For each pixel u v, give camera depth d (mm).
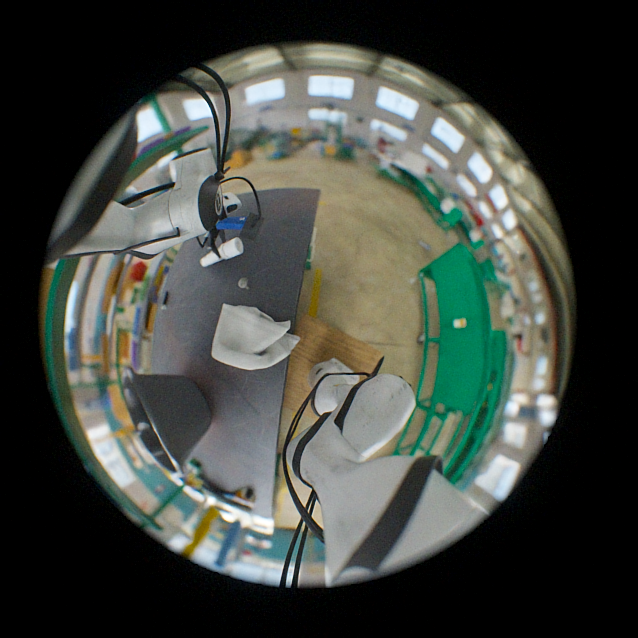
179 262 392
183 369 298
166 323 331
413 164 1132
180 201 61
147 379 113
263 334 308
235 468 210
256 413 283
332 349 492
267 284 358
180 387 204
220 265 376
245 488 162
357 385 184
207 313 341
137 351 520
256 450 248
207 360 311
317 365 469
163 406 108
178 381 217
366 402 135
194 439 135
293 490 53
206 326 332
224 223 213
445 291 755
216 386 295
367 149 4145
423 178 1305
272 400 294
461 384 396
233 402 287
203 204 86
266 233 401
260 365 285
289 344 315
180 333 325
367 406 129
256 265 372
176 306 346
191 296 354
